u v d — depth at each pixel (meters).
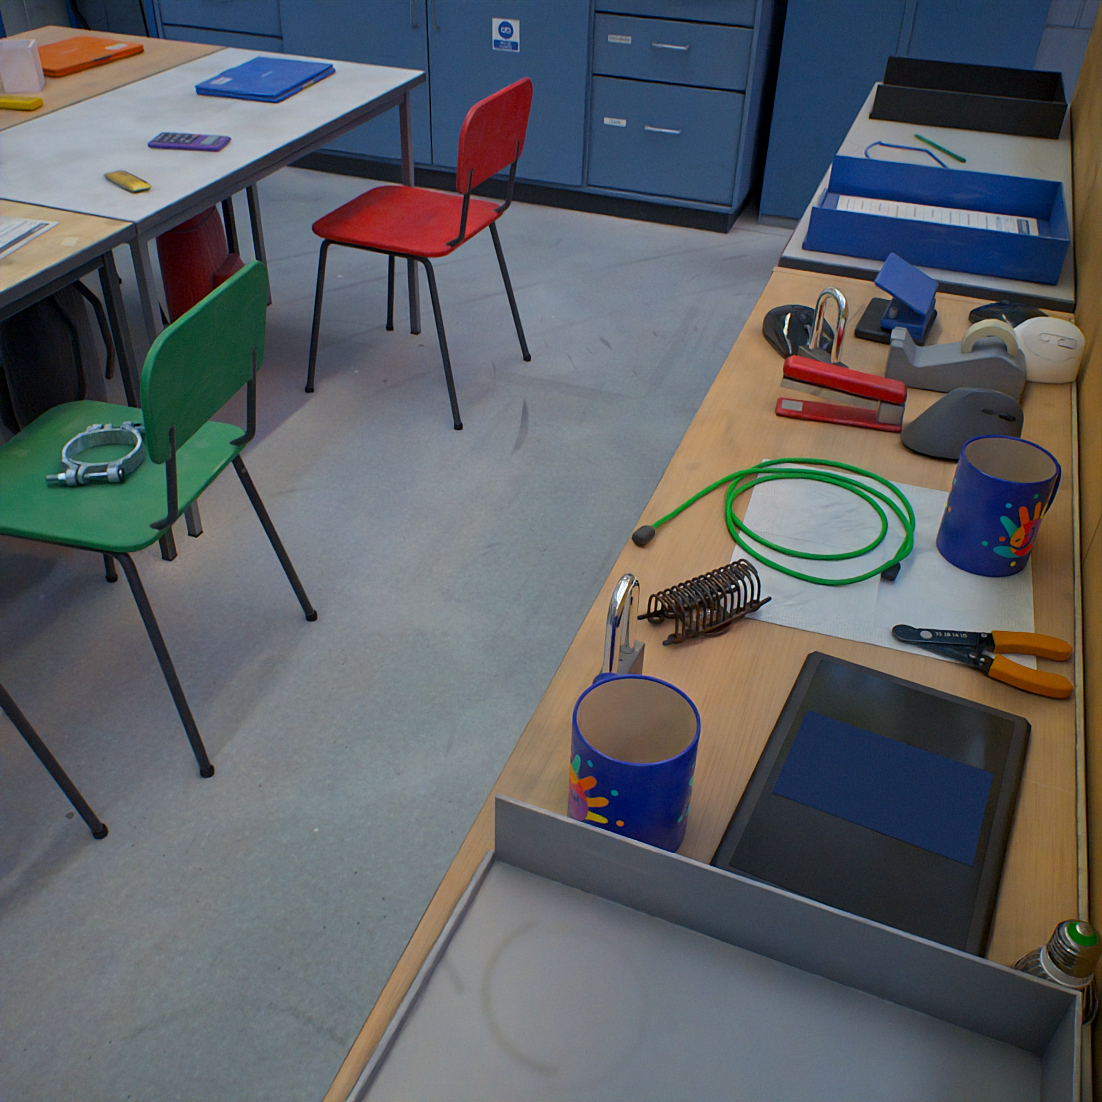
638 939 0.686
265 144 2.383
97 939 1.653
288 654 2.167
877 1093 0.612
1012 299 1.522
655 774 0.679
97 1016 1.556
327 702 2.064
